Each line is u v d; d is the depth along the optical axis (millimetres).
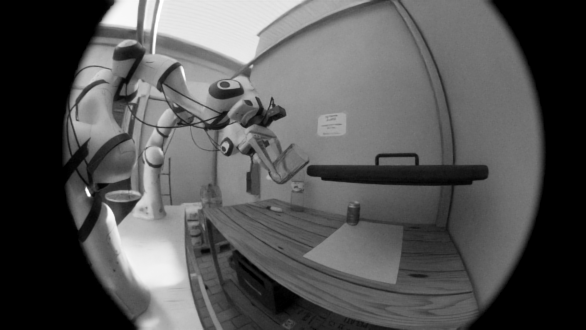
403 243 393
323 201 922
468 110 265
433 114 542
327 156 932
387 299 169
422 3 258
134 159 156
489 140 162
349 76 861
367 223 639
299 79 1136
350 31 851
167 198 1466
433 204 513
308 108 1054
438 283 146
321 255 396
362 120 801
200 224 1367
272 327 372
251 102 376
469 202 254
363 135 794
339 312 170
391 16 629
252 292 607
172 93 307
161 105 1396
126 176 136
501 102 89
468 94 241
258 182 1343
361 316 142
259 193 1337
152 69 219
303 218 745
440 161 514
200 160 1978
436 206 501
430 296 122
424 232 425
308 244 471
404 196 622
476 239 152
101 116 74
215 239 1318
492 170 147
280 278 279
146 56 195
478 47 102
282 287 550
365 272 287
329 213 829
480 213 172
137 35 364
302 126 1077
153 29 455
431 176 215
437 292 121
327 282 266
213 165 2110
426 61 488
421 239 381
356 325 298
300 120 1093
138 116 1095
